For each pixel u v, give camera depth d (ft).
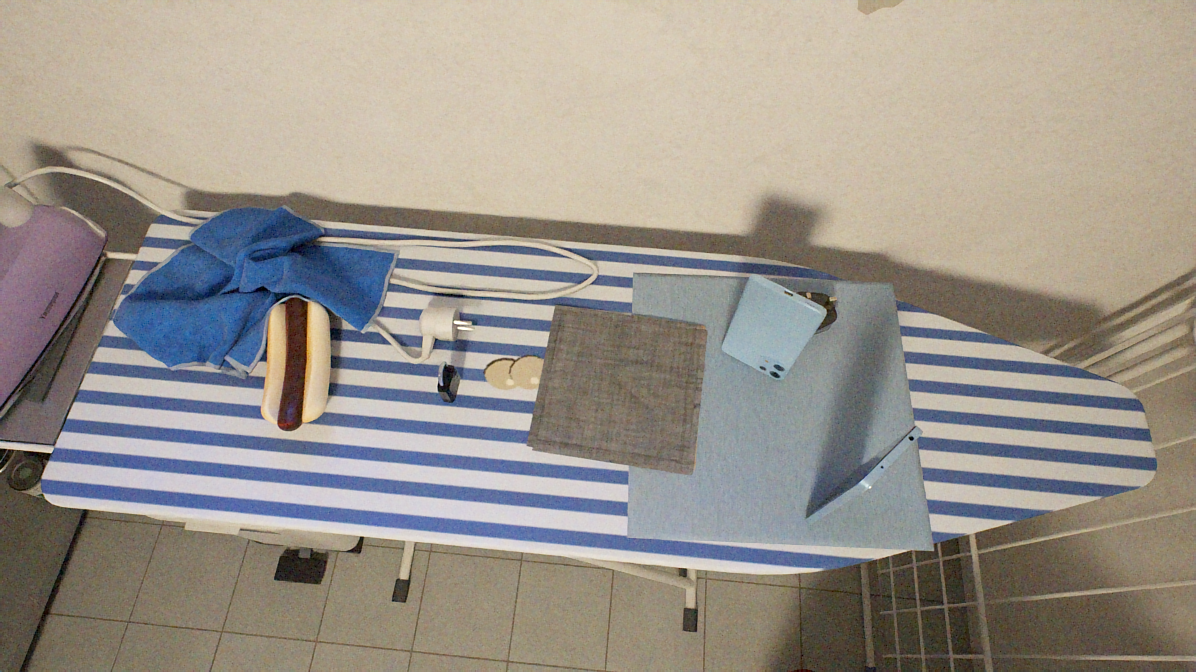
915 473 2.362
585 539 2.268
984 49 1.975
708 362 2.530
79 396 2.465
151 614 4.850
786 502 2.319
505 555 5.027
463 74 2.245
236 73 2.336
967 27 1.916
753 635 4.814
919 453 2.394
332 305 2.469
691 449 2.386
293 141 2.631
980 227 2.712
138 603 4.879
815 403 2.466
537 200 2.824
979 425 2.437
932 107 2.186
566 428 2.413
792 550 2.257
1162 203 2.488
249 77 2.348
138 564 4.989
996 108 2.165
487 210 2.920
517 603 4.893
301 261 2.612
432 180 2.769
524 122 2.420
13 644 4.496
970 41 1.955
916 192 2.560
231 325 2.462
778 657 4.757
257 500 2.315
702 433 2.418
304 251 2.708
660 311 2.614
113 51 2.298
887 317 2.608
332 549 4.886
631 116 2.345
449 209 2.940
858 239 2.859
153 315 2.514
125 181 2.978
